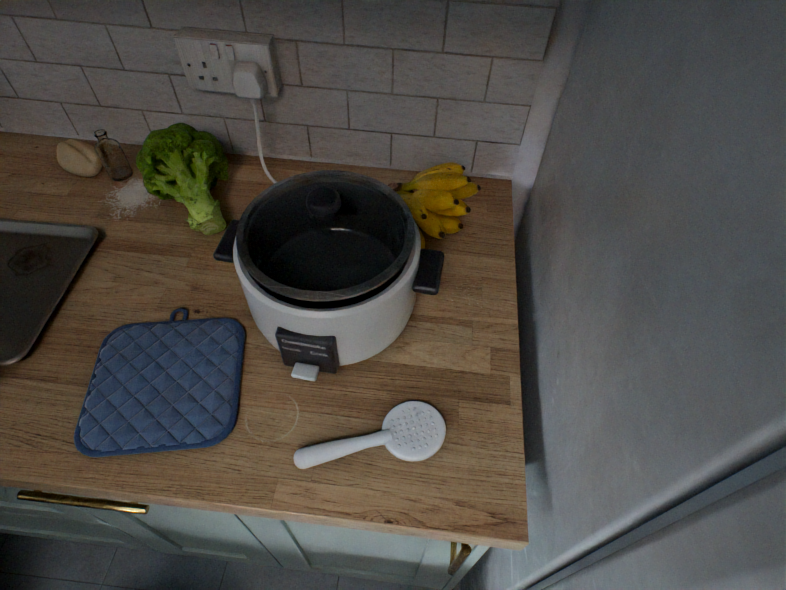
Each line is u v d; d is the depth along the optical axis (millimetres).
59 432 617
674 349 347
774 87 273
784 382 243
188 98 870
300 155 940
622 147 481
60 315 720
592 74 600
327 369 637
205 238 817
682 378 333
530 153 890
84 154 888
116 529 1018
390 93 819
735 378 280
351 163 939
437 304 748
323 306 577
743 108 298
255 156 947
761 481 255
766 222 268
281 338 595
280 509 569
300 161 941
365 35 749
